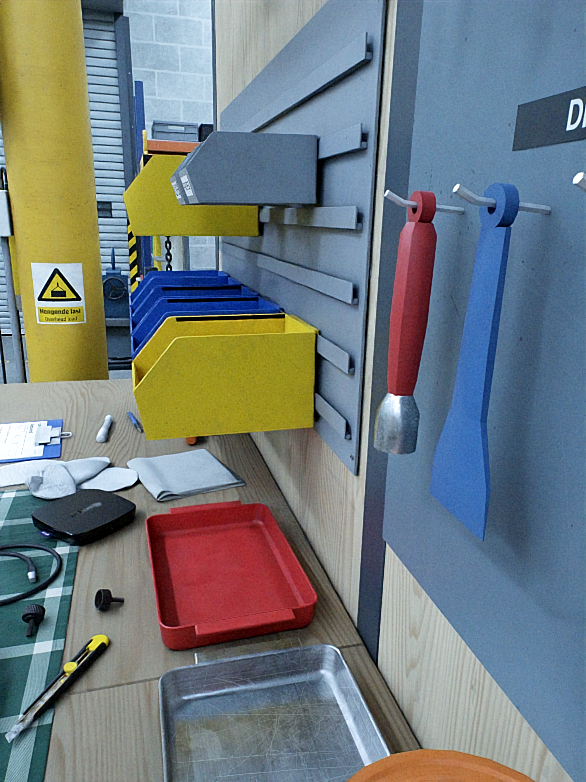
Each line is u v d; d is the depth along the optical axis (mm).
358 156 612
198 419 738
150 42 6312
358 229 610
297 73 806
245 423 755
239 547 856
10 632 682
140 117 3753
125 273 6810
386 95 557
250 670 605
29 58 1650
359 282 626
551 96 324
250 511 918
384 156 567
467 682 469
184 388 723
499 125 370
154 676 623
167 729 549
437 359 457
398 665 596
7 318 6637
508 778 288
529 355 351
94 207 1866
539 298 340
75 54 1716
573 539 324
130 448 1215
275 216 928
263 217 1010
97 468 1080
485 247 327
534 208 326
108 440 1255
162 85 6446
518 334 360
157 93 6454
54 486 992
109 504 932
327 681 616
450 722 499
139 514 952
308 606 684
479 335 333
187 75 6479
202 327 855
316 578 795
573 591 327
